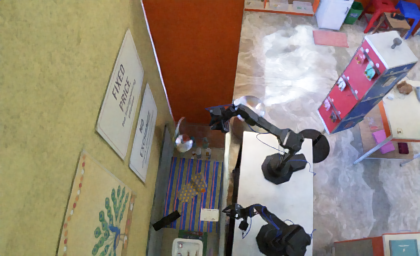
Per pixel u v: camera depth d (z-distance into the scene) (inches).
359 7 136.01
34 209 19.46
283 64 127.88
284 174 63.09
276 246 51.72
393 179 100.23
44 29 19.53
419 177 100.19
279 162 61.19
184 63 57.97
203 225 58.73
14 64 16.62
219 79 62.37
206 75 61.34
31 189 19.13
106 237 33.97
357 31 140.02
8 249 16.24
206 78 62.38
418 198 96.02
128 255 44.09
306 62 128.61
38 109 19.78
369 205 95.66
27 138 18.59
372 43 55.23
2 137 15.94
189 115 79.51
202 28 48.39
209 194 62.08
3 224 15.91
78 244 26.28
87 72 27.62
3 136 16.03
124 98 39.07
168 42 52.32
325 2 128.51
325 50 132.59
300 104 117.22
